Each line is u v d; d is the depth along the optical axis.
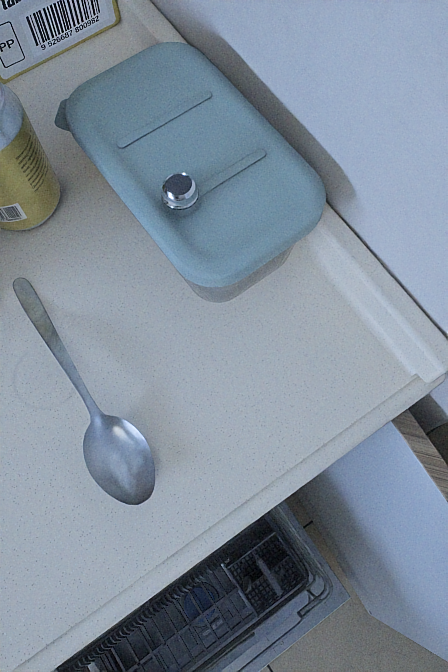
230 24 0.391
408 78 0.273
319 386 0.394
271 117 0.415
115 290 0.419
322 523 0.968
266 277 0.423
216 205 0.354
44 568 0.352
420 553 0.531
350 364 0.399
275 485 0.368
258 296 0.418
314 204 0.353
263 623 0.847
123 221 0.440
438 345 0.368
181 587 0.843
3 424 0.384
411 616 0.703
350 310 0.414
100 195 0.448
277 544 0.899
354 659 1.103
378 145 0.323
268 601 0.835
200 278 0.339
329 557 1.169
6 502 0.366
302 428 0.383
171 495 0.368
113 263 0.427
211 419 0.385
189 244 0.343
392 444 0.450
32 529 0.360
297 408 0.388
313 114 0.364
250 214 0.351
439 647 0.651
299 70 0.350
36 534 0.359
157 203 0.353
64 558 0.354
